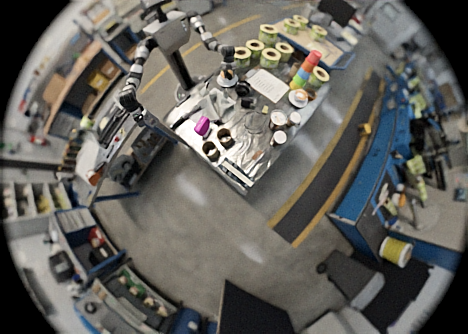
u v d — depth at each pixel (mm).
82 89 1325
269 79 814
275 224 1615
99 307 647
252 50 735
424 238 417
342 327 965
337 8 432
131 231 1605
